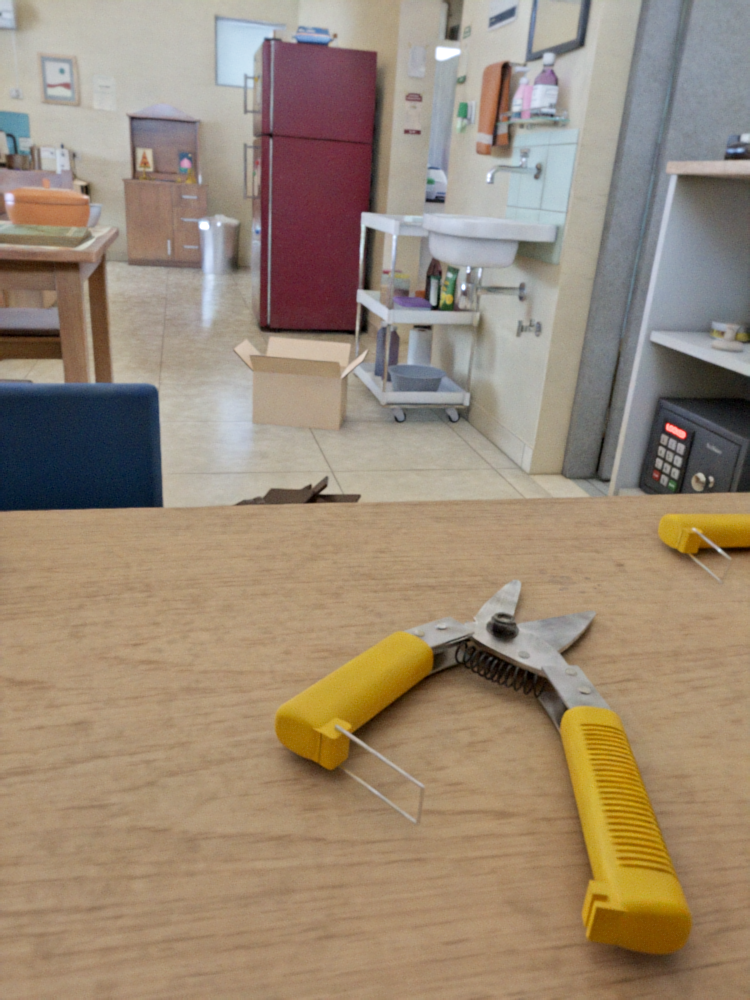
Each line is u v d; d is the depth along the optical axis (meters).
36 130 7.560
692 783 0.268
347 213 4.801
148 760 0.261
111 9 7.313
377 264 4.885
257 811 0.243
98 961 0.194
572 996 0.194
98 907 0.208
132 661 0.312
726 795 0.263
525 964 0.201
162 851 0.227
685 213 1.449
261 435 3.033
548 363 2.656
